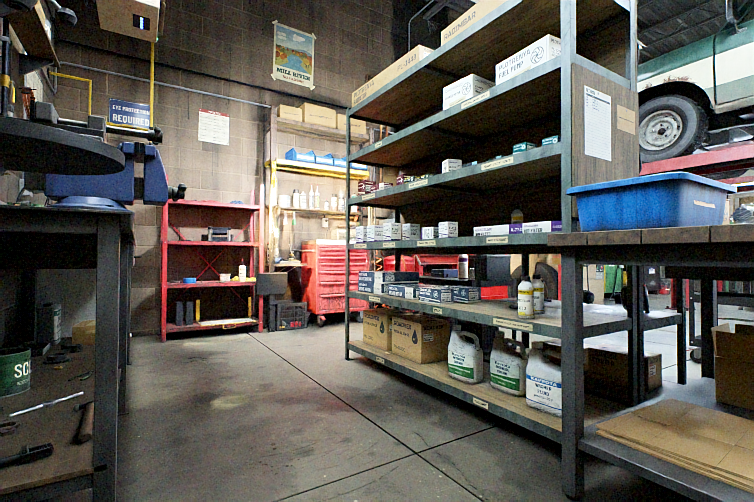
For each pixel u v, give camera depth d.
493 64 2.178
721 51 3.551
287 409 1.943
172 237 3.848
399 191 2.326
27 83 2.585
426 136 2.379
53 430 1.210
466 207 2.526
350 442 1.601
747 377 1.470
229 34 4.167
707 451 1.097
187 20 3.947
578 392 1.224
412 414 1.889
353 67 4.989
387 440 1.620
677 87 4.069
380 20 5.224
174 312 3.849
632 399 1.662
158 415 1.864
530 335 3.811
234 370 2.602
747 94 3.416
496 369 1.869
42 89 2.981
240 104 4.219
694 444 1.138
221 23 4.124
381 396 2.130
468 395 1.821
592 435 1.246
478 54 2.072
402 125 3.143
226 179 4.131
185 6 3.938
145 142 3.736
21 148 0.594
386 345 2.646
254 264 4.279
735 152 3.361
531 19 1.765
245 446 1.564
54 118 0.643
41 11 2.080
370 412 1.911
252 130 4.285
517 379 1.774
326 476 1.353
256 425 1.758
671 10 5.962
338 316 4.827
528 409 1.632
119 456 1.482
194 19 3.982
